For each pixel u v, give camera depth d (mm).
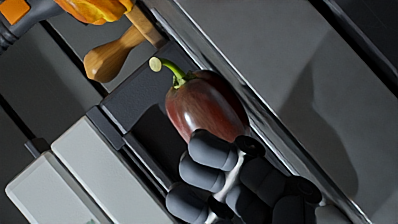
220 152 161
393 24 162
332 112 165
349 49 165
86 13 305
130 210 304
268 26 168
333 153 164
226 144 163
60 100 577
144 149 294
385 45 162
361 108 164
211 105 217
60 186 306
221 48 169
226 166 164
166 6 203
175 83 229
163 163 303
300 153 174
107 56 409
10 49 584
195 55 300
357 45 172
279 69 167
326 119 165
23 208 308
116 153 305
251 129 302
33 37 583
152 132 304
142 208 304
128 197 304
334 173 164
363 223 166
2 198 577
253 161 161
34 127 578
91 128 305
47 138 576
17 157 578
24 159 577
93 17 311
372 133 163
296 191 153
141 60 571
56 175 306
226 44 169
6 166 579
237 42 168
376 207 162
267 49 167
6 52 584
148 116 304
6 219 576
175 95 224
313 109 165
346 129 164
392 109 163
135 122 304
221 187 175
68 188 306
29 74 581
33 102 579
